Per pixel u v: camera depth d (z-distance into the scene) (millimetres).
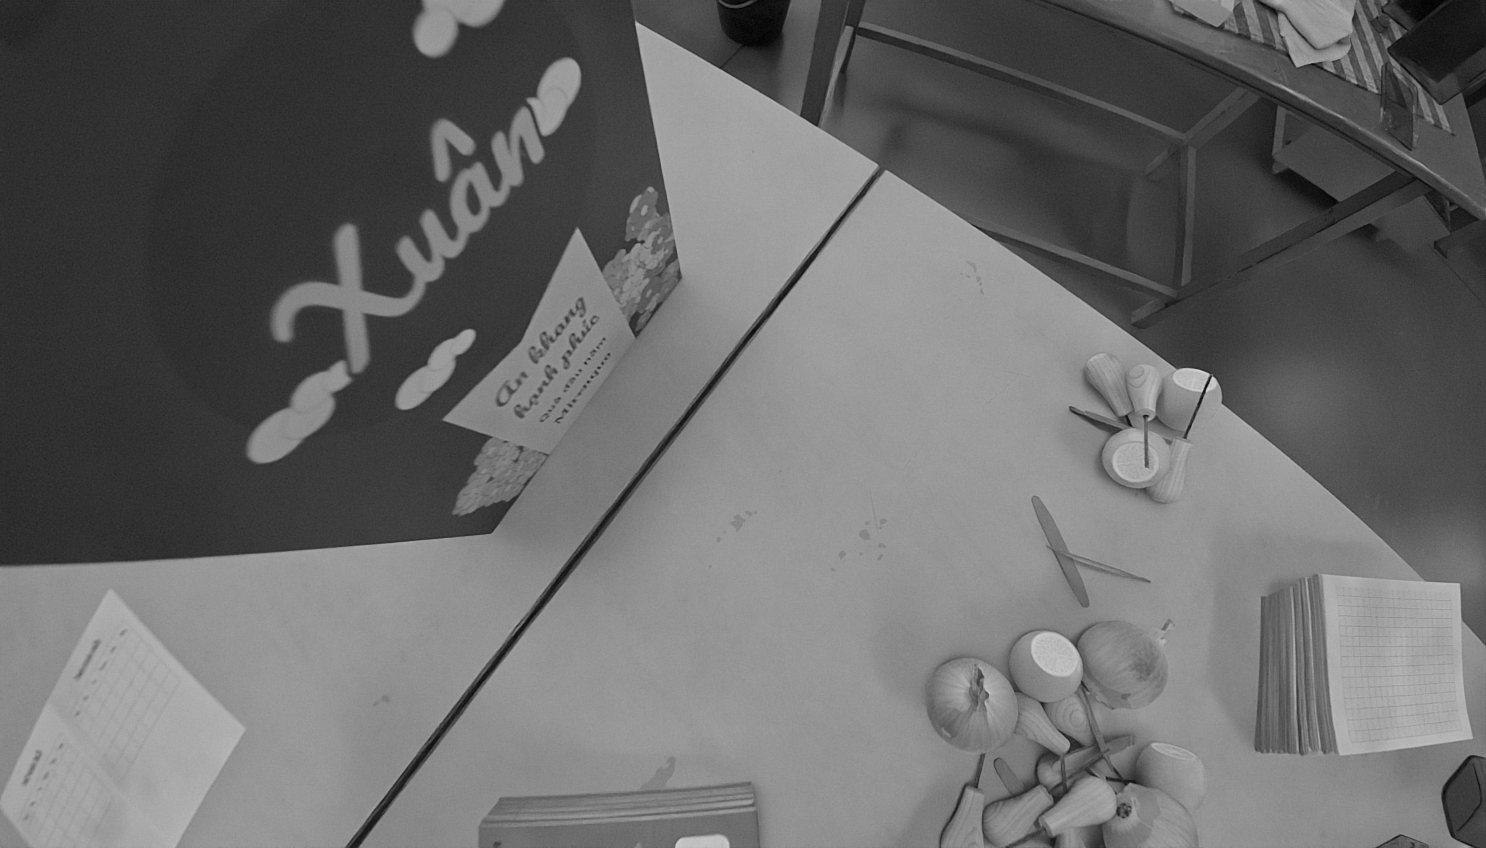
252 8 116
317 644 463
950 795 445
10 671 439
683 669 467
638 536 493
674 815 401
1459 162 589
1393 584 417
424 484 332
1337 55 610
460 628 471
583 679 464
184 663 454
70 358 120
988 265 563
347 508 273
